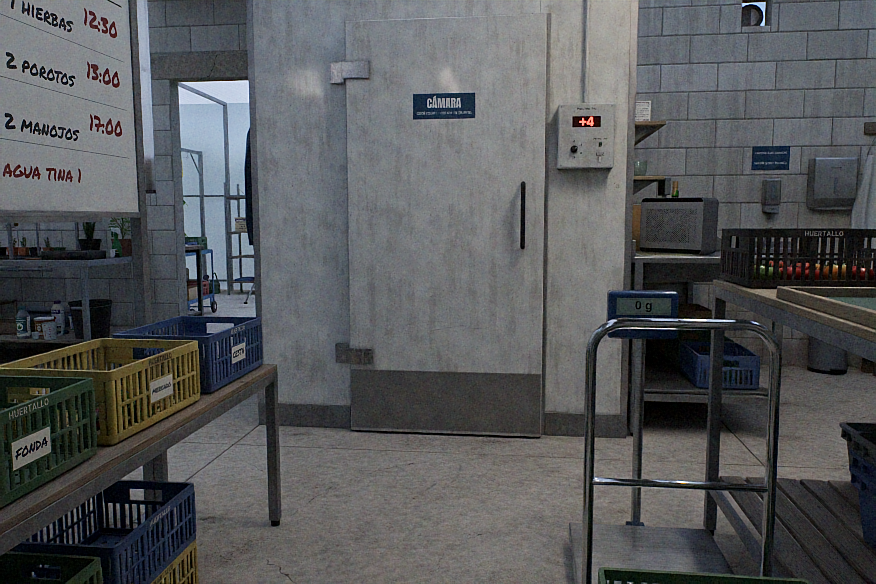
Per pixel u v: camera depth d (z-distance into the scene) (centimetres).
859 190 487.7
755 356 341.2
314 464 306.5
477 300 337.1
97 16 213.4
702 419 374.3
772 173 499.7
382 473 295.5
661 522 247.1
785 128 495.4
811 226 500.2
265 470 299.3
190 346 185.4
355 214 340.1
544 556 222.3
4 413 119.7
